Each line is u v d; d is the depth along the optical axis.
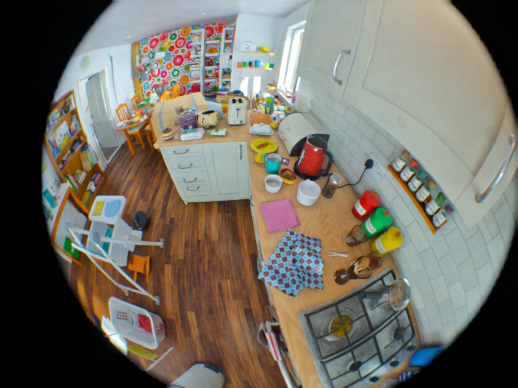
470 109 0.087
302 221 0.664
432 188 0.356
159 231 1.207
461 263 0.172
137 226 1.046
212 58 2.510
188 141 0.983
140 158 1.912
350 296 0.391
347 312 0.357
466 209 0.111
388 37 0.210
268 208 0.677
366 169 0.763
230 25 2.039
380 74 0.290
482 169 0.078
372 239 0.623
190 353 0.390
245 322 0.798
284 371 0.227
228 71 2.789
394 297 0.351
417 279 0.359
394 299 0.344
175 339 0.449
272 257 0.518
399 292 0.364
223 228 1.448
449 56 0.083
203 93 2.812
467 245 0.173
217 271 1.105
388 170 0.613
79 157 0.729
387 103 0.290
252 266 1.216
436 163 0.186
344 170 0.960
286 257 0.526
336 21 0.367
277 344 0.354
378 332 0.249
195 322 0.672
